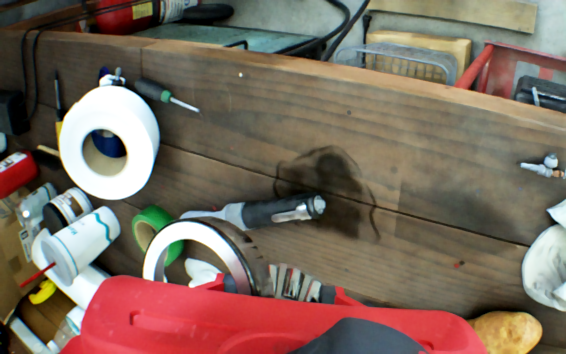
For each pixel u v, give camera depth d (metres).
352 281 0.579
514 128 0.432
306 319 0.207
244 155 0.541
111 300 0.167
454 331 0.218
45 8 1.419
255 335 0.160
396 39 1.281
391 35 1.294
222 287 0.243
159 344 0.149
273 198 0.557
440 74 1.284
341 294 0.267
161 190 0.622
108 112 0.478
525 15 1.215
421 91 0.452
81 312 0.774
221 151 0.550
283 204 0.517
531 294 0.508
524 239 0.481
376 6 1.324
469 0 1.242
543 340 0.536
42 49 0.595
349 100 0.469
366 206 0.520
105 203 0.698
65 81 0.603
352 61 1.466
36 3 1.351
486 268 0.511
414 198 0.498
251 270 0.243
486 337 0.496
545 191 0.451
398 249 0.534
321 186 0.525
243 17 1.501
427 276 0.540
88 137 0.516
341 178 0.512
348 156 0.497
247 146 0.533
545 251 0.478
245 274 0.240
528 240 0.480
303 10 1.431
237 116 0.519
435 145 0.464
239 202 0.578
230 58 0.491
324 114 0.484
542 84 0.968
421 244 0.522
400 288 0.561
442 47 1.255
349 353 0.111
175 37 1.147
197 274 0.667
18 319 0.749
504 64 1.231
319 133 0.496
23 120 0.675
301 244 0.576
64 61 0.584
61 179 0.731
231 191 0.574
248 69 0.486
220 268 0.654
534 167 0.433
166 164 0.594
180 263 0.687
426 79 1.303
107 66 0.554
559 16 1.221
